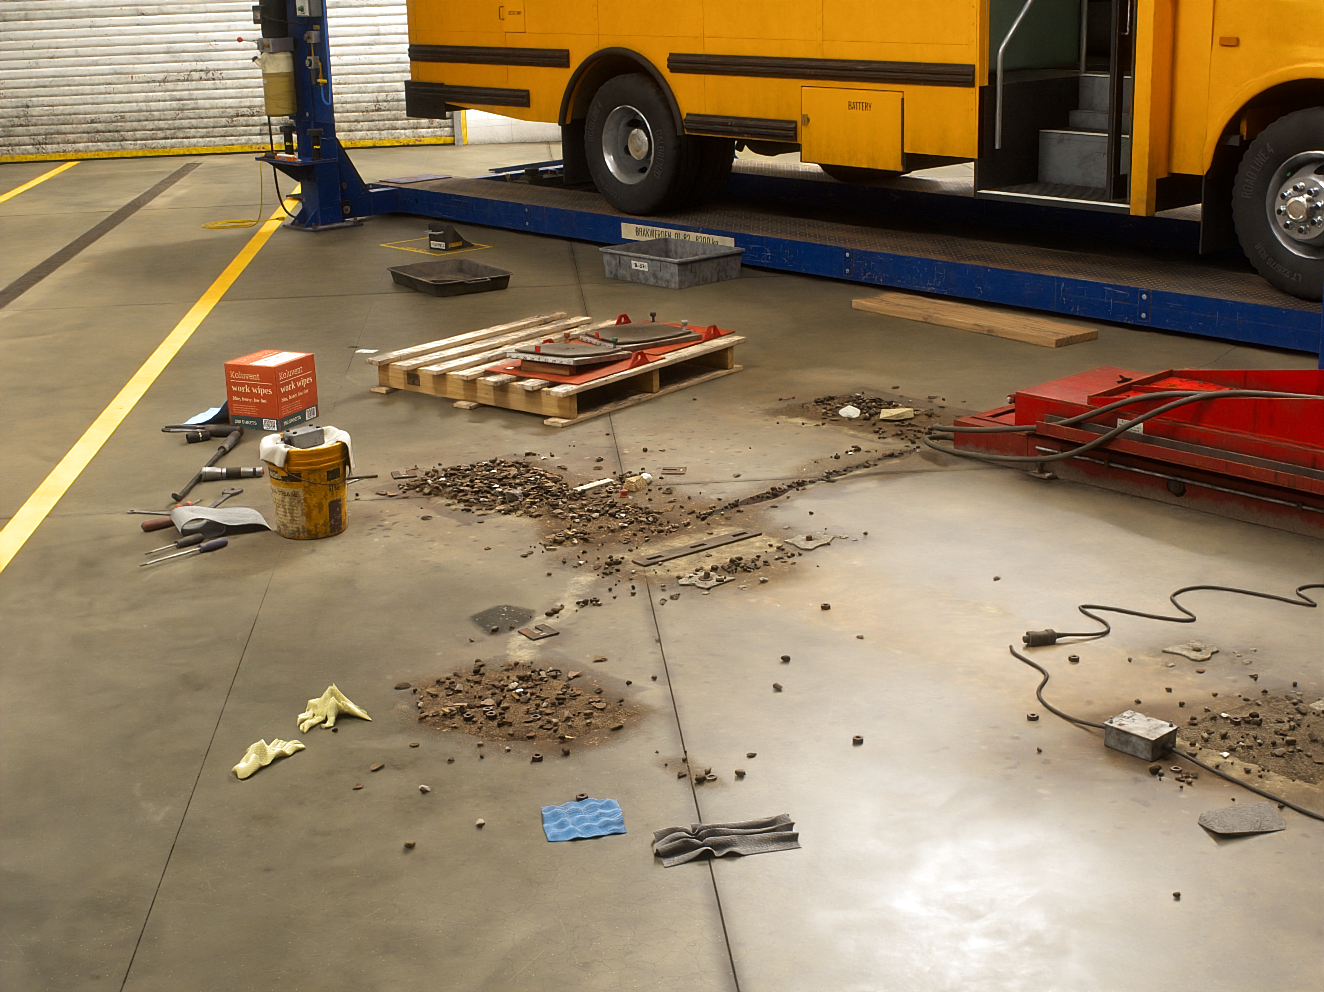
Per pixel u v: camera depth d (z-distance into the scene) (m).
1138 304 7.795
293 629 4.680
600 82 10.393
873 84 8.656
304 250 10.620
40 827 3.644
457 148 15.757
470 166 14.431
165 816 3.679
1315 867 3.341
